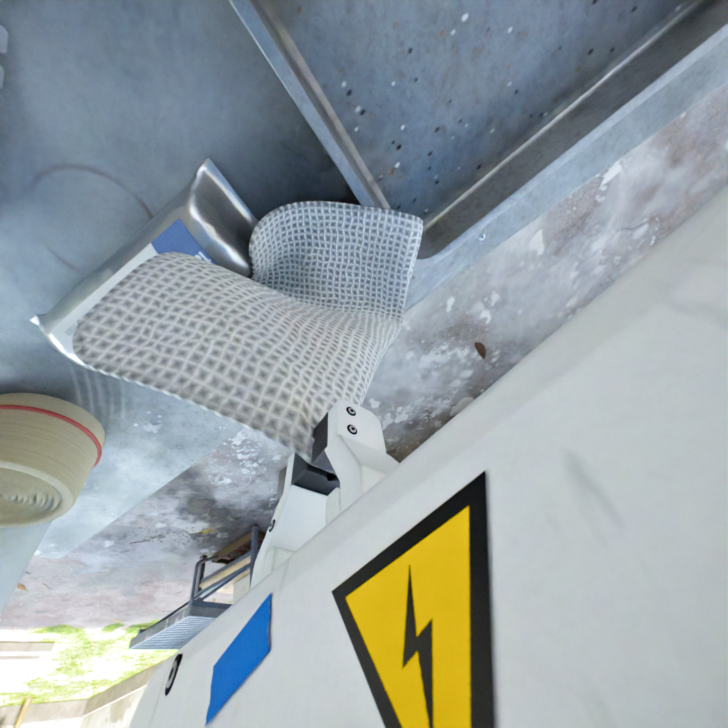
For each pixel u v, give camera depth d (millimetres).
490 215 246
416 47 203
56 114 189
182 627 1524
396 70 208
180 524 1858
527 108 238
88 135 197
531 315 1410
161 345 116
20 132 190
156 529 1836
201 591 1968
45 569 1850
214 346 117
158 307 127
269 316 143
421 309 1260
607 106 224
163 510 1734
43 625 2305
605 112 223
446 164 250
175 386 106
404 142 234
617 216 1186
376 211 221
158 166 214
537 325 1457
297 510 94
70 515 423
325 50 195
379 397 1535
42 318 228
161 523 1809
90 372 299
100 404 323
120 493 417
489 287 1264
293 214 223
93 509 426
